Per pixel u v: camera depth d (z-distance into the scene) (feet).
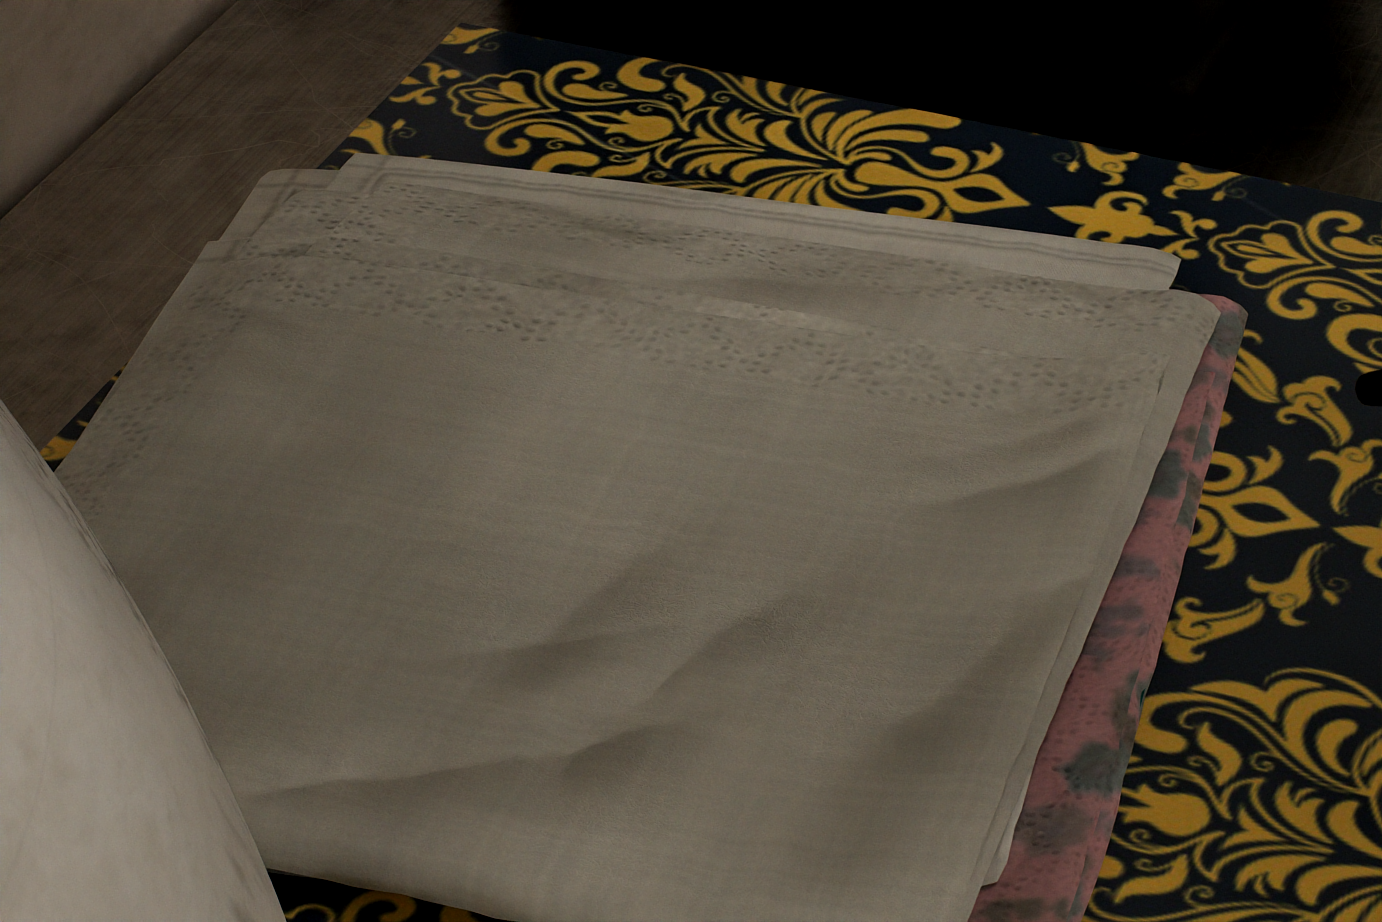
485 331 2.026
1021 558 1.840
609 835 1.686
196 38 2.402
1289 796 1.761
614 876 1.663
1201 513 1.948
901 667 1.780
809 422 1.949
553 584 1.841
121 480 1.929
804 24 2.379
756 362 1.996
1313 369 2.055
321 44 2.387
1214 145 2.260
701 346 2.010
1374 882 1.710
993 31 2.327
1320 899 1.701
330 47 2.383
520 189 2.207
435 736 1.747
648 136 2.275
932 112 2.298
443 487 1.909
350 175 2.228
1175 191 2.211
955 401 1.962
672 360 1.999
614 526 1.879
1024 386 1.970
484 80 2.336
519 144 2.271
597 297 2.051
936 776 1.706
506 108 2.307
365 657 1.796
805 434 1.941
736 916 1.642
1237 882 1.713
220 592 1.840
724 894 1.651
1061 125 2.282
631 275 2.086
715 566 1.850
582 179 2.224
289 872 1.723
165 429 1.964
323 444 1.942
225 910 0.410
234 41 2.393
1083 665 1.817
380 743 1.742
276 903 0.446
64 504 0.435
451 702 1.767
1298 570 1.906
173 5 2.435
